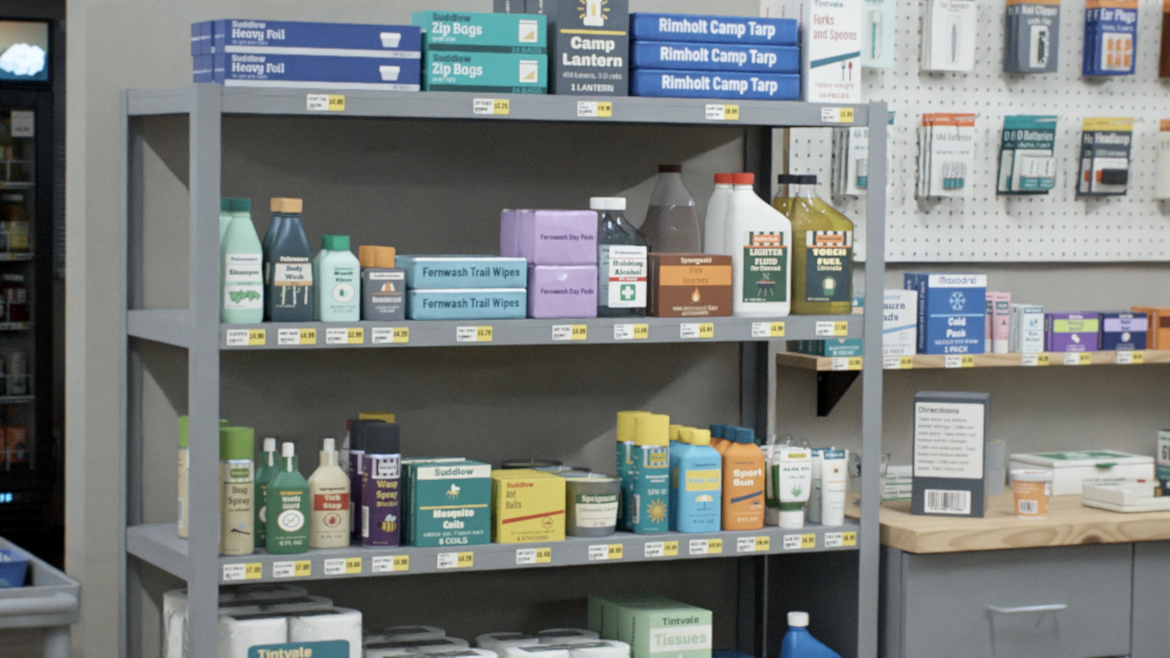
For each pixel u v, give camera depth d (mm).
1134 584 4617
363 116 4452
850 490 4912
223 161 4366
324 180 4442
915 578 4425
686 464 4306
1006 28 4937
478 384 4583
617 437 4352
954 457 4555
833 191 4829
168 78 4318
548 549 4190
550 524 4198
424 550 4102
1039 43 4905
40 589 3924
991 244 4981
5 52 9248
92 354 4293
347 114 4006
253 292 3970
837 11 4365
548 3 4186
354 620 4084
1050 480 4549
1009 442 5055
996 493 4884
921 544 4391
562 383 4651
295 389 4443
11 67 9260
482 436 4592
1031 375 5067
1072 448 5118
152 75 4307
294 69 3977
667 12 4693
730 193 4391
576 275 4192
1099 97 5064
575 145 4633
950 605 4458
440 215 4534
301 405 4449
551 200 4620
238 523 3985
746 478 4349
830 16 4359
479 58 4105
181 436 4161
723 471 4354
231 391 4396
